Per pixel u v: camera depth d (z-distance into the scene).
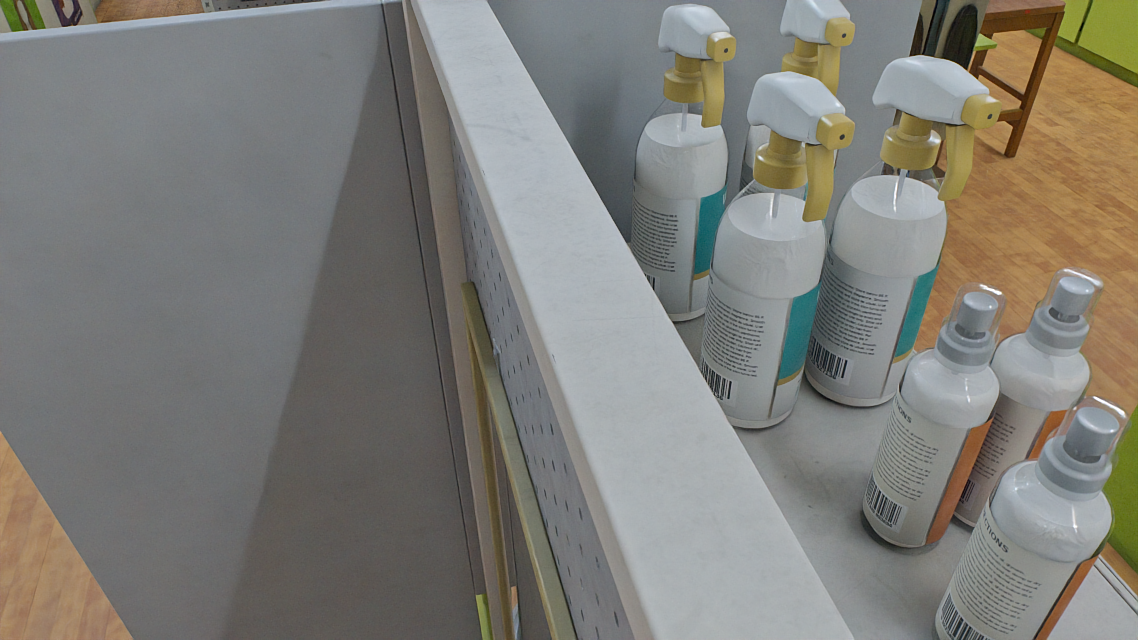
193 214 0.673
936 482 0.468
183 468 0.830
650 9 0.668
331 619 1.038
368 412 0.848
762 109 0.488
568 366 0.250
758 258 0.508
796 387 0.585
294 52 0.618
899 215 0.523
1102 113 4.103
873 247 0.530
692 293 0.673
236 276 0.717
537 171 0.345
